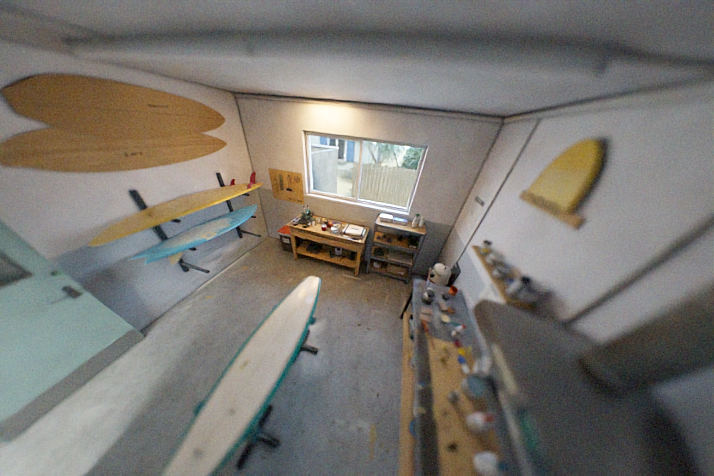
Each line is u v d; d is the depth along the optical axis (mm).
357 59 710
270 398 1112
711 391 441
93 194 1482
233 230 3050
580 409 538
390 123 2221
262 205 3577
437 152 2256
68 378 1442
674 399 500
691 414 462
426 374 1268
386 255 3123
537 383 646
